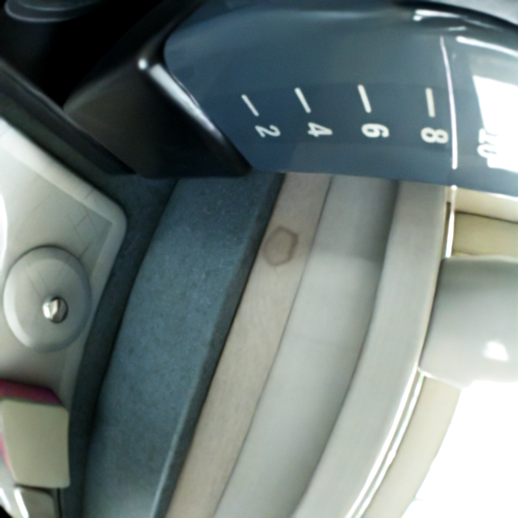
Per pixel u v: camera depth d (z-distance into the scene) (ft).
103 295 0.772
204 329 0.688
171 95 0.357
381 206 0.639
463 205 0.800
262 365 0.671
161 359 0.708
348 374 0.540
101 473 0.648
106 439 0.688
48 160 0.557
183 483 0.618
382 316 0.409
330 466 0.351
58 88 0.429
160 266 0.825
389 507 0.574
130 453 0.639
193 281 0.754
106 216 0.739
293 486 0.483
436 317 0.448
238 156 0.484
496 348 0.368
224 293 0.704
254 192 0.778
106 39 0.477
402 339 0.384
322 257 0.655
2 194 0.469
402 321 0.394
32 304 0.554
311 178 0.807
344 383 0.536
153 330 0.753
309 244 0.737
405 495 0.574
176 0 0.412
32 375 0.566
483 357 0.383
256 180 0.791
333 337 0.581
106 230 0.748
